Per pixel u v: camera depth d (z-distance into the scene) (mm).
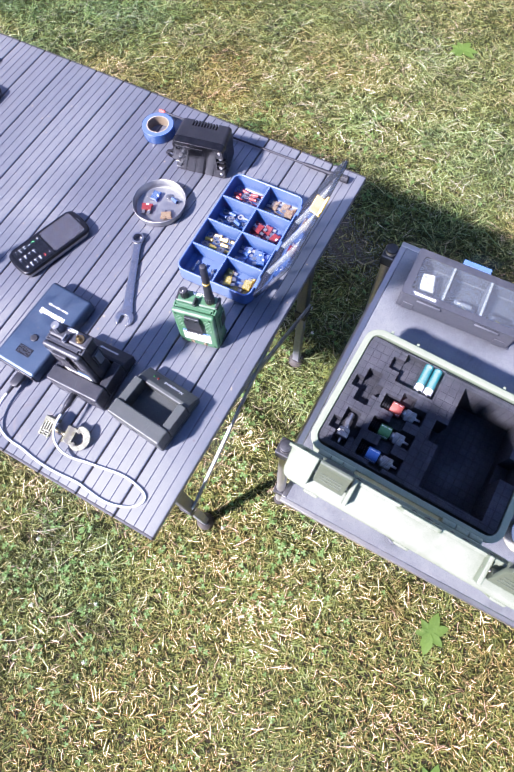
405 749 1211
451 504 807
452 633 1296
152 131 926
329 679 1266
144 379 742
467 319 888
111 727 1236
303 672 1273
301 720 1237
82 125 960
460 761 1200
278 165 917
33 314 794
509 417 804
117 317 810
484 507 752
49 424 736
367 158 1834
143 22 2084
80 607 1336
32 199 902
